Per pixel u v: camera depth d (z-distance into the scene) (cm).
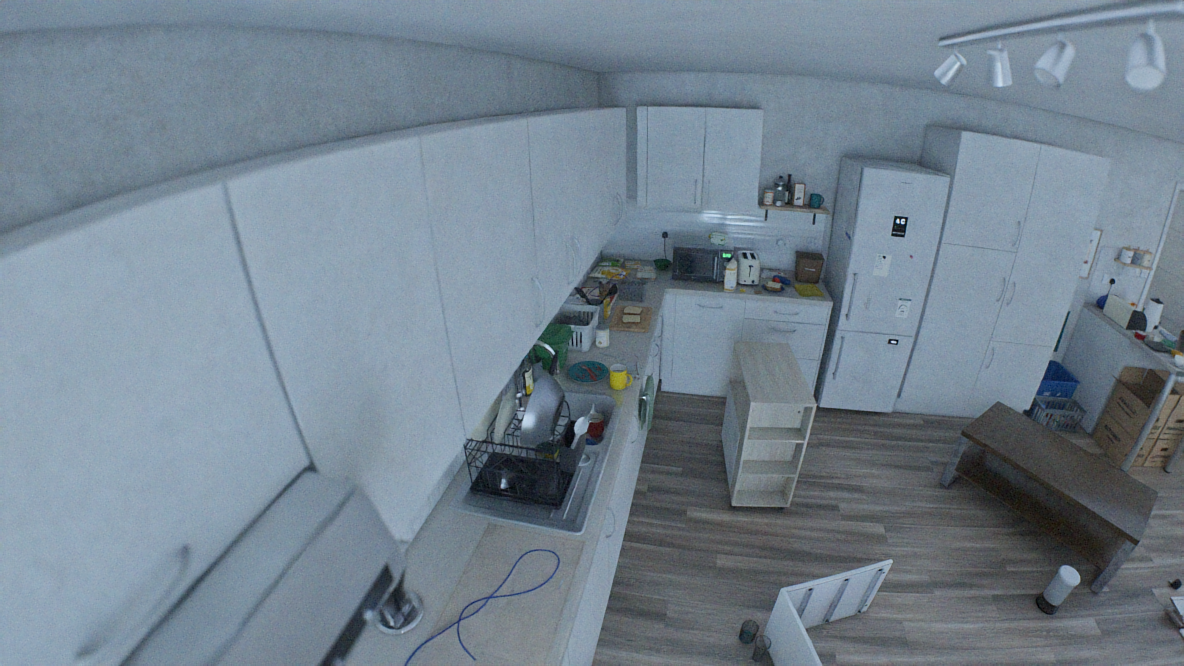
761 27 120.8
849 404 345.5
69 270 31.8
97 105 50.4
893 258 291.4
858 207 284.7
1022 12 60.1
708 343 358.5
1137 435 248.7
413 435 95.1
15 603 25.4
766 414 256.0
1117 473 204.0
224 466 51.1
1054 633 171.1
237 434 53.1
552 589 135.4
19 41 37.0
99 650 32.6
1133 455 248.2
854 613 204.2
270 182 55.0
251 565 49.4
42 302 29.5
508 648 118.0
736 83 325.5
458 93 157.0
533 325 162.2
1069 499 197.7
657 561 246.3
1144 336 250.0
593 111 215.2
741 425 261.6
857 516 262.3
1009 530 234.1
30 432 28.6
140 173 59.8
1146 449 250.3
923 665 175.3
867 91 303.5
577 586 136.4
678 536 261.0
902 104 300.3
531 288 157.2
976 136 248.2
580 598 134.2
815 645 194.3
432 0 81.5
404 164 83.6
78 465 33.1
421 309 94.9
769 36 136.8
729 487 284.1
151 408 41.3
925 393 331.8
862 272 301.1
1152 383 254.9
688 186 338.1
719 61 239.8
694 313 350.6
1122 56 67.2
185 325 45.2
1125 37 54.4
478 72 168.6
